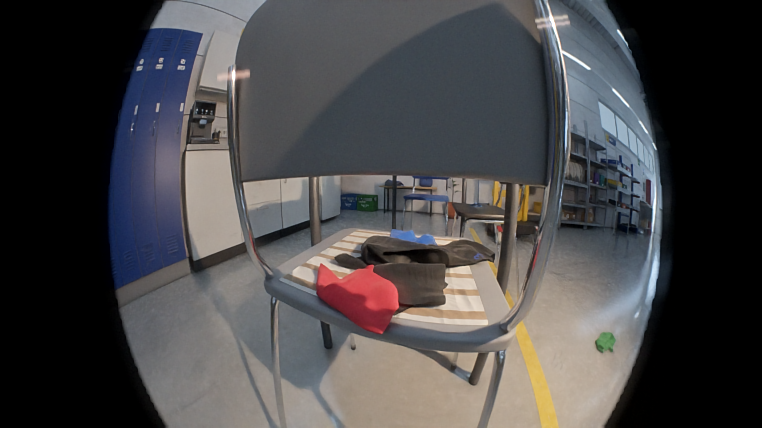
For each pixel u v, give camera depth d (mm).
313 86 133
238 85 160
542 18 51
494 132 103
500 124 100
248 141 172
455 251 369
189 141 804
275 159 163
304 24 119
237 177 184
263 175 175
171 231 638
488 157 109
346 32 113
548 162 89
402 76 112
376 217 3264
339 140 138
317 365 565
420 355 640
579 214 2427
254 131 166
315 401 419
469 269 297
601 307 408
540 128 89
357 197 3905
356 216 3326
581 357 284
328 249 388
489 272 281
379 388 501
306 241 1945
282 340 641
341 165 142
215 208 1085
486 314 183
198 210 902
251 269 1185
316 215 584
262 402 340
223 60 996
